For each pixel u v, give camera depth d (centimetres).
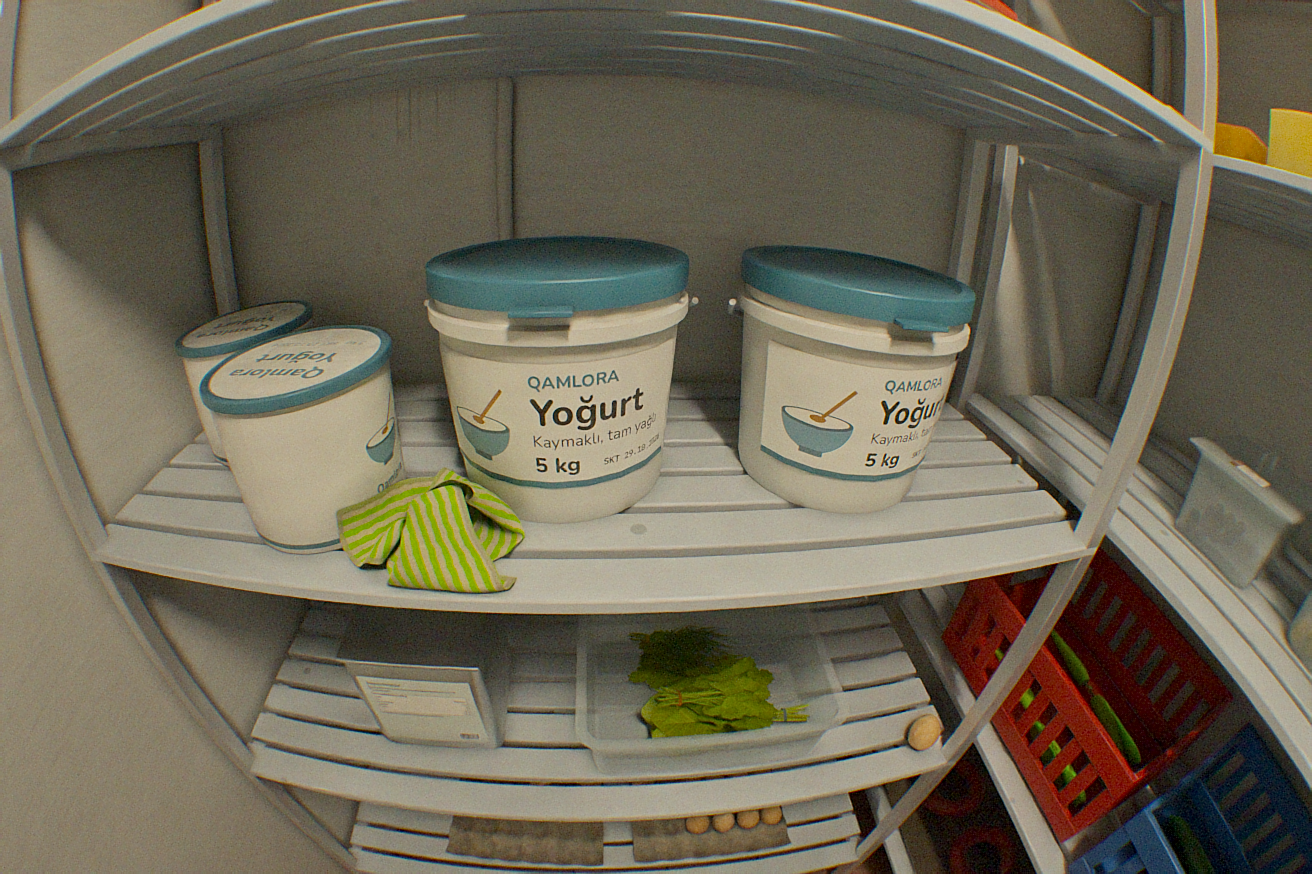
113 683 30.2
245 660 55.9
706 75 48.7
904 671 71.4
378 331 41.1
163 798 31.8
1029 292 68.0
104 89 16.5
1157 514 43.2
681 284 38.5
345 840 69.8
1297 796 19.5
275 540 34.4
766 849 78.1
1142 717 53.3
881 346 35.8
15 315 19.6
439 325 35.6
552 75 49.9
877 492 43.3
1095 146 34.3
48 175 21.7
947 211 61.9
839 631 80.1
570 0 24.7
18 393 22.1
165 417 44.4
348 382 32.8
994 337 71.0
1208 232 48.4
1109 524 38.3
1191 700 44.7
